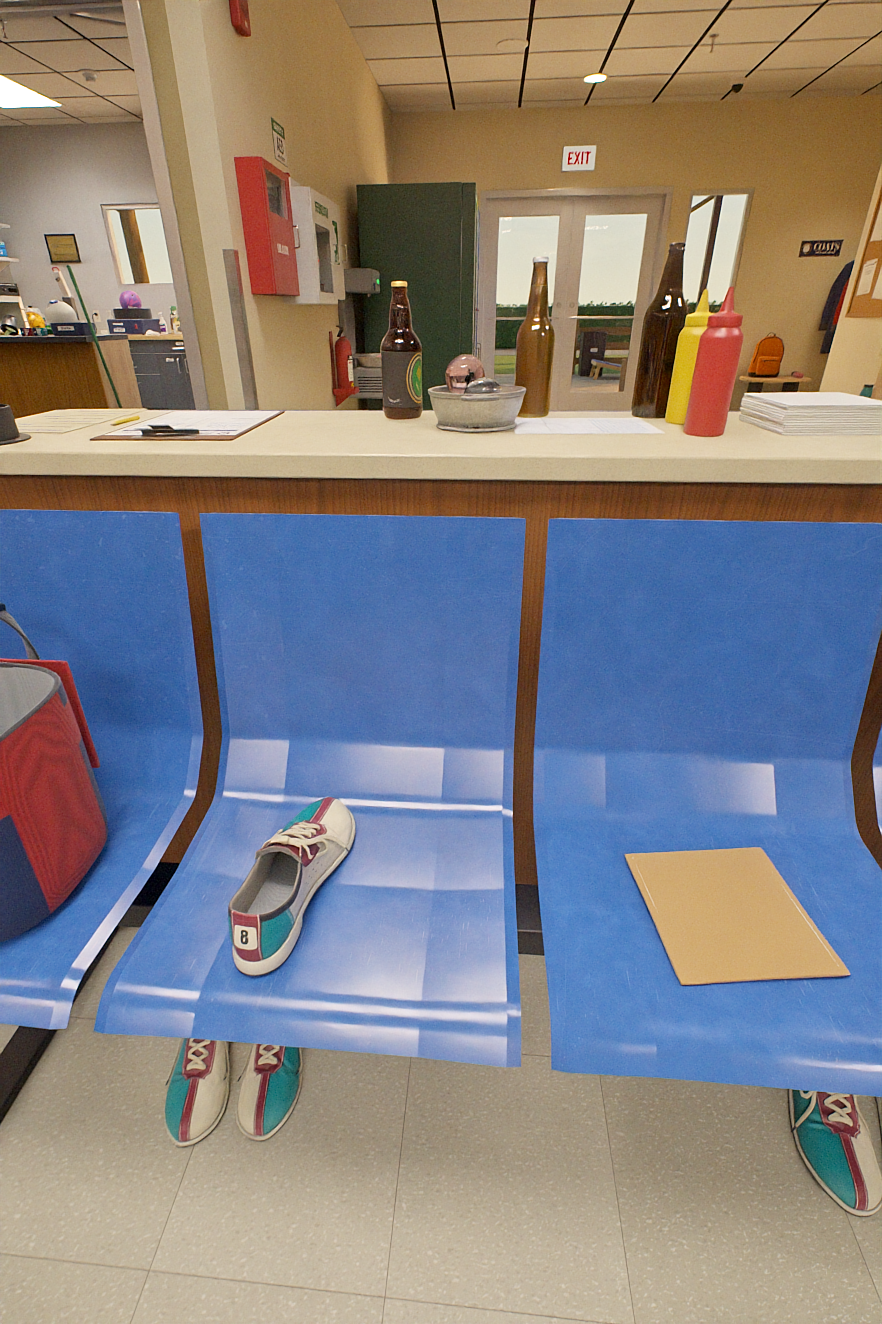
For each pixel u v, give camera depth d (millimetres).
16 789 677
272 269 2588
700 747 909
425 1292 777
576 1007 644
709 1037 628
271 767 950
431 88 5303
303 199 2837
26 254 6775
